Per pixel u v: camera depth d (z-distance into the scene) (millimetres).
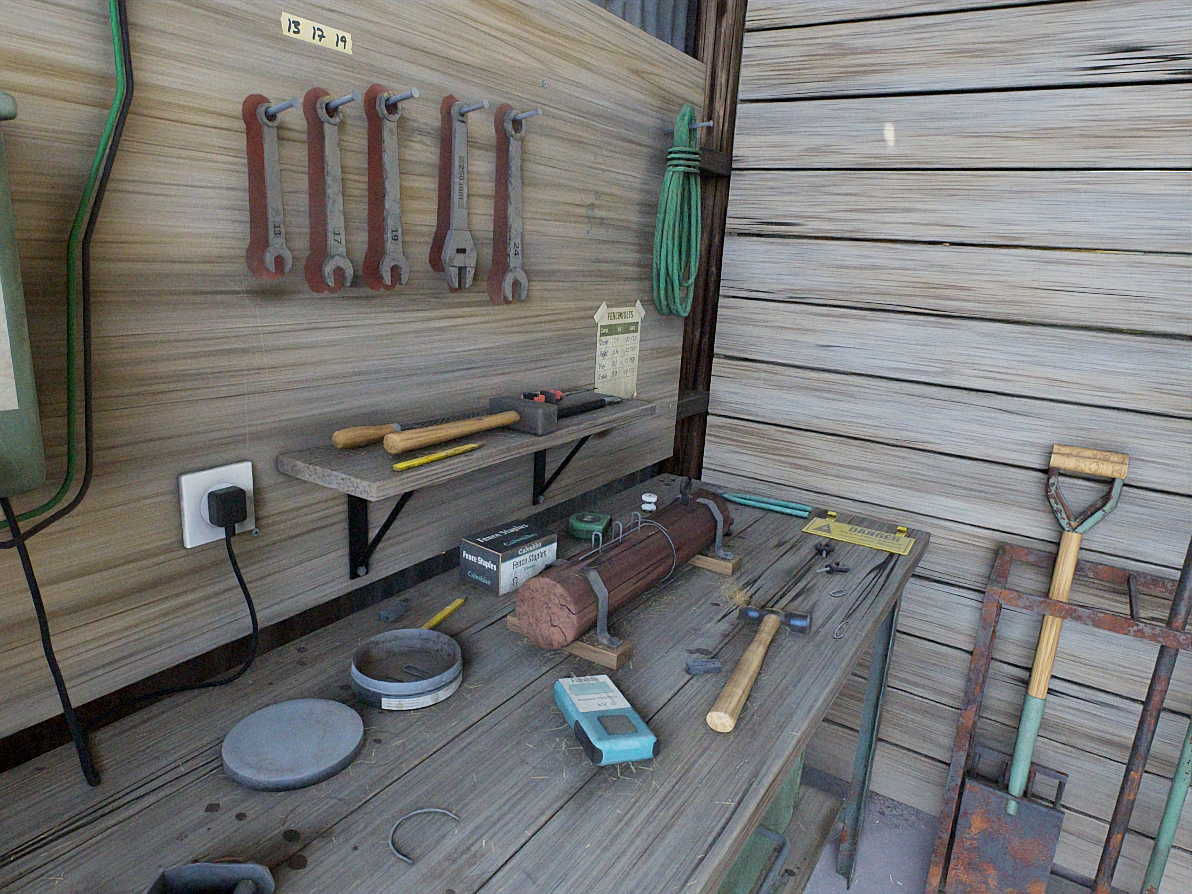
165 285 783
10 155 654
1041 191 1582
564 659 1017
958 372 1728
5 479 612
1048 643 1610
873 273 1786
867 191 1760
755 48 1833
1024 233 1612
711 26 1870
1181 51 1426
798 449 1961
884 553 1450
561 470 1380
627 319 1582
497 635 1062
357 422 1029
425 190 1055
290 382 930
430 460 934
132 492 794
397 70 978
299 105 802
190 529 845
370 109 952
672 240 1540
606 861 683
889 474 1851
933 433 1781
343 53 908
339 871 655
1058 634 1607
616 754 780
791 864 1561
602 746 775
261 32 819
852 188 1776
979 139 1623
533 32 1181
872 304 1799
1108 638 1668
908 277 1747
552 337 1371
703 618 1148
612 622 1120
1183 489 1548
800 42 1777
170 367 803
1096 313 1571
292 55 854
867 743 1706
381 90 961
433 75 1029
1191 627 1584
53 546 740
